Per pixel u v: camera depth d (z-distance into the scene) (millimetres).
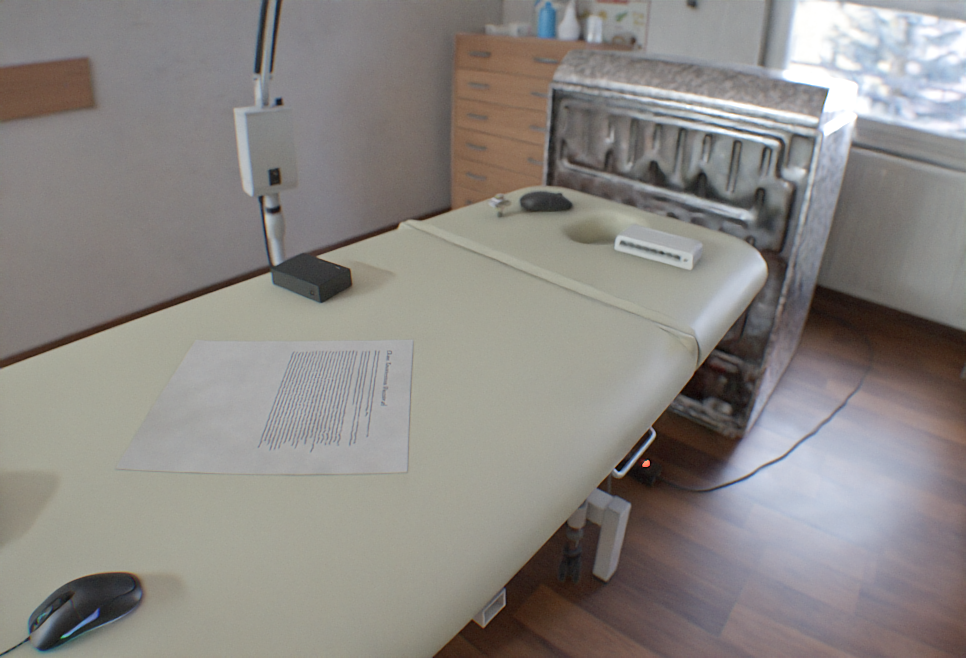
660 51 2323
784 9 2023
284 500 383
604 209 1137
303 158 2045
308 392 513
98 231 1427
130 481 363
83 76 1263
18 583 251
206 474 390
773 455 1343
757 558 1031
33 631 220
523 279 804
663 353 655
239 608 288
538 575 979
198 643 257
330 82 2050
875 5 1818
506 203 1039
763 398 1418
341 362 568
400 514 390
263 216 980
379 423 486
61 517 311
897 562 994
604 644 842
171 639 254
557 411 531
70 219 1341
